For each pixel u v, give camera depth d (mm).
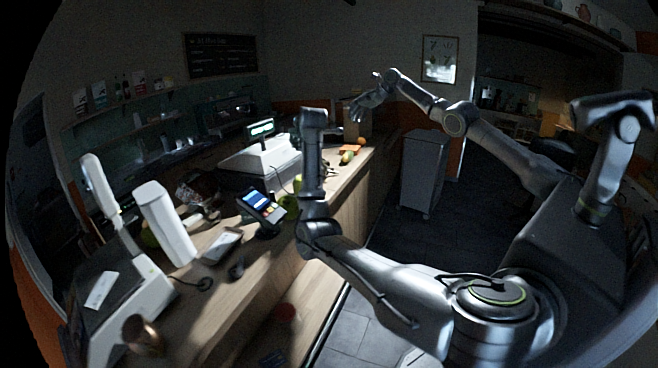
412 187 2184
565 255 180
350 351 1114
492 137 541
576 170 1255
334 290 760
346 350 1120
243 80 2763
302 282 790
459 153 2805
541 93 4505
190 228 737
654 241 107
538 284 186
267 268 587
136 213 1318
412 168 2087
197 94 2121
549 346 164
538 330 157
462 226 2129
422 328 207
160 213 472
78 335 170
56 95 506
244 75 2761
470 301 184
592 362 148
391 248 1906
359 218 1562
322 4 2345
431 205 2134
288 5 2468
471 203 2511
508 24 3163
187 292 480
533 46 3951
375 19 2274
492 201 2535
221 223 772
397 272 285
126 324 274
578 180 376
